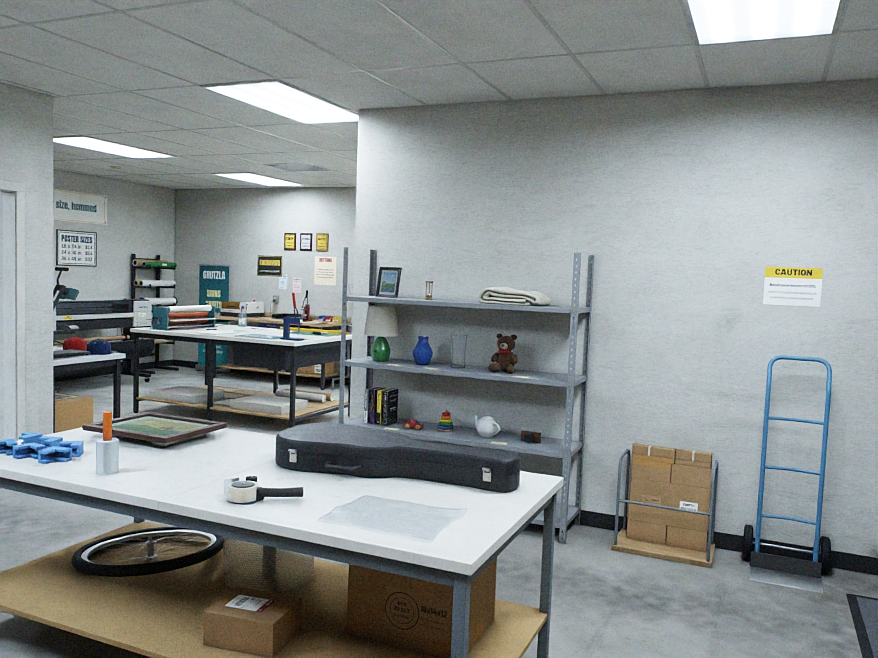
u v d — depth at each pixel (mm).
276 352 7229
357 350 5464
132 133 6721
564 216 4800
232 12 3417
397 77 4442
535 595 3752
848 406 4210
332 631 2840
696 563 4234
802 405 4303
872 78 4078
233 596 2821
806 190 4237
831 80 4148
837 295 4203
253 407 7373
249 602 2773
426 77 4416
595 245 4730
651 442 4655
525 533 4657
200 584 3213
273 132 6401
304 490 2742
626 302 4672
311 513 2487
